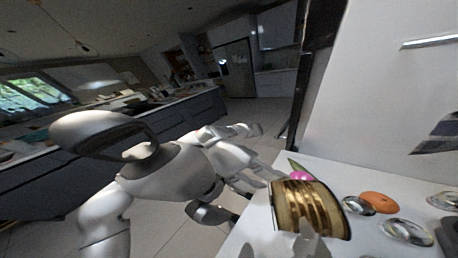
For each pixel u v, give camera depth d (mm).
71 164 1102
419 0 127
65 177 1099
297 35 2371
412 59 161
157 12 1876
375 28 154
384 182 317
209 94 2124
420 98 188
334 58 195
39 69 3022
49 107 3178
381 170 344
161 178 275
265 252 245
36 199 1011
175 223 980
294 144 458
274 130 1887
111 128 169
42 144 1086
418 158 267
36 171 965
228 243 268
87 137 154
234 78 3138
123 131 189
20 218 980
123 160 213
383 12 142
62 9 1384
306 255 128
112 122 175
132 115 1403
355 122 265
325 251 139
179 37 3095
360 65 188
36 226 1185
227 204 1036
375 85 199
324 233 199
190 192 361
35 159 951
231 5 2160
